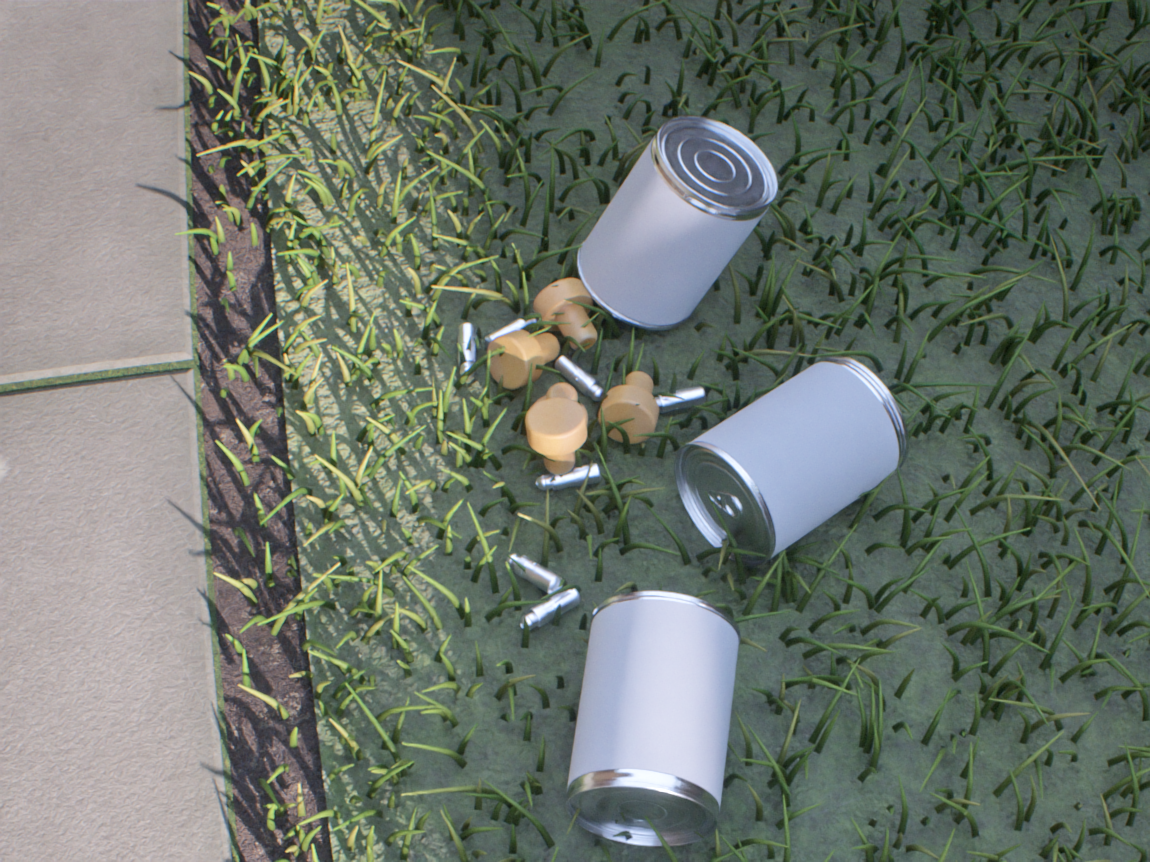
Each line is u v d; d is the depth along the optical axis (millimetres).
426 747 1013
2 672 1018
